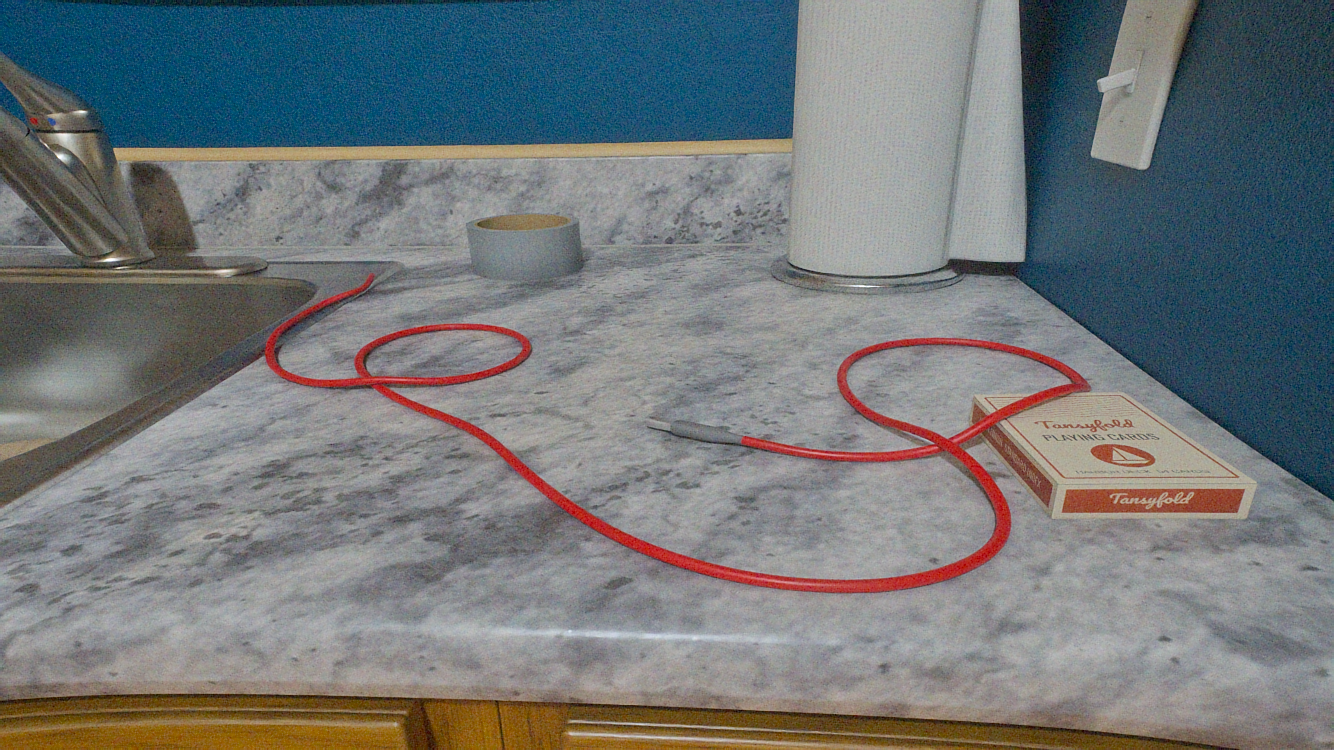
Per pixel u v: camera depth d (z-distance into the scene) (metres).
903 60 0.580
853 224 0.634
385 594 0.293
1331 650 0.260
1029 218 0.654
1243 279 0.391
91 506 0.361
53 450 0.411
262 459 0.398
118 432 0.425
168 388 0.485
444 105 0.814
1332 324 0.340
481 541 0.323
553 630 0.275
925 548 0.310
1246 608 0.276
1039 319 0.569
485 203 0.831
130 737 0.309
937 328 0.557
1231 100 0.407
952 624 0.269
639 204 0.818
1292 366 0.360
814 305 0.618
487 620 0.279
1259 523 0.323
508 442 0.407
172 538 0.334
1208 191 0.419
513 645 0.274
